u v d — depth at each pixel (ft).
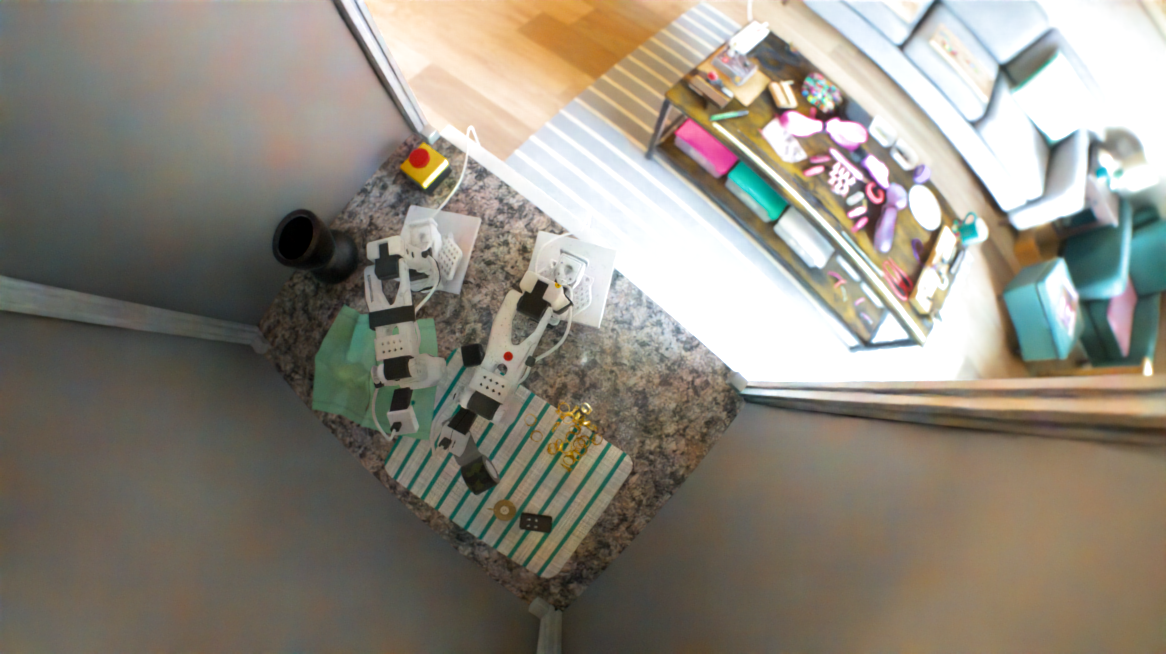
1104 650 0.214
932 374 5.197
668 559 1.918
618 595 2.035
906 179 3.878
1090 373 3.902
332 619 1.245
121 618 0.567
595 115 5.399
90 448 0.832
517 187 2.641
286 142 1.786
